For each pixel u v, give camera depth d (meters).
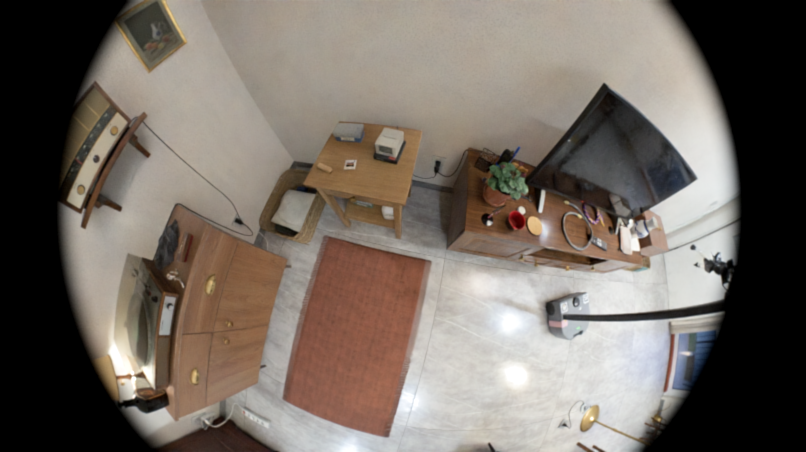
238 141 0.856
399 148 0.749
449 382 0.843
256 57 0.588
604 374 0.641
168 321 0.270
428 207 1.343
